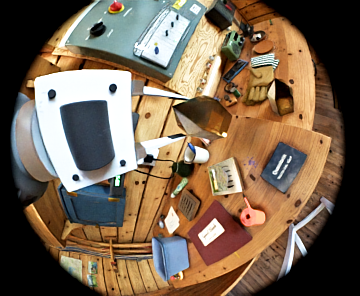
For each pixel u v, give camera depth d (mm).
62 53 132
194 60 374
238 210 230
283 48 160
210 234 251
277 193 158
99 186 367
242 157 266
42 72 89
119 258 588
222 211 249
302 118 154
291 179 131
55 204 250
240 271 295
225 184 226
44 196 178
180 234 399
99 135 52
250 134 256
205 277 193
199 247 262
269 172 180
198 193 384
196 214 360
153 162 444
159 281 508
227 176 257
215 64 369
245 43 324
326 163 261
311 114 128
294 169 130
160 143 126
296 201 113
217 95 481
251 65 287
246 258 142
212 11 233
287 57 160
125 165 86
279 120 219
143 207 556
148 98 371
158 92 98
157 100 389
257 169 219
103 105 51
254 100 285
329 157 240
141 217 582
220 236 221
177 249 305
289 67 165
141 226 618
